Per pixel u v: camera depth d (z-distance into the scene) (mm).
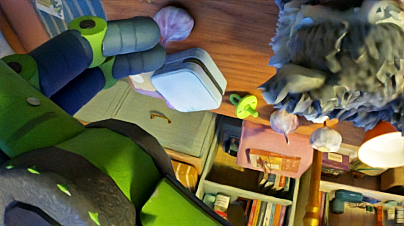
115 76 100
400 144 421
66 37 68
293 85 120
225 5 312
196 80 372
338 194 1208
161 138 1187
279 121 436
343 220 1356
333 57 116
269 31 328
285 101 124
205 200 1365
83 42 72
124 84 1368
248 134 903
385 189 1347
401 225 1318
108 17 380
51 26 1223
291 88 121
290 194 1271
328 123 458
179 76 375
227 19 330
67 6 1068
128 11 360
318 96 116
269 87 130
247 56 377
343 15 117
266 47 353
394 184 1269
